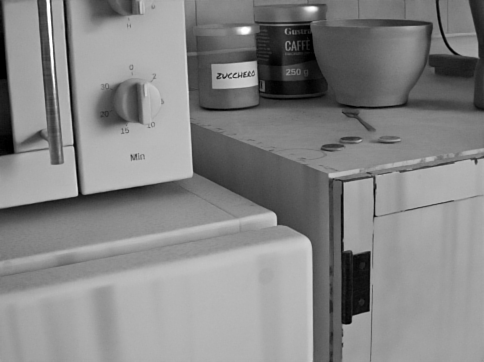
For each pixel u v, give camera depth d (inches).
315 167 29.34
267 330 26.15
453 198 30.31
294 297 26.32
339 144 32.54
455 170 30.05
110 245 25.87
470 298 32.26
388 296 30.19
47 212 29.37
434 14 56.93
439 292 31.39
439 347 32.12
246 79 41.37
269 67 44.56
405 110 40.46
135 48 28.83
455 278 31.61
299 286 26.31
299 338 26.80
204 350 25.28
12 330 22.36
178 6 29.17
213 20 49.67
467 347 32.87
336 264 28.99
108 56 28.46
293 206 31.21
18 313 22.33
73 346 23.29
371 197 28.57
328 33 39.75
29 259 24.78
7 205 28.05
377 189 28.60
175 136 30.28
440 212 30.46
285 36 43.64
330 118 38.99
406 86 40.61
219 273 24.89
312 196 29.71
